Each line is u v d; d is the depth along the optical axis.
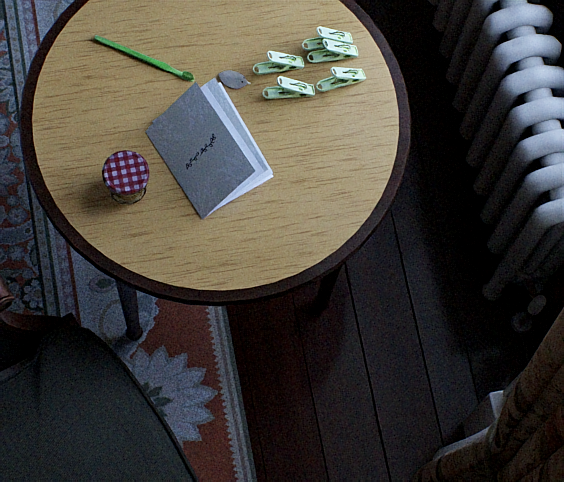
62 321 2.335
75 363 2.230
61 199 2.137
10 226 2.744
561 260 2.547
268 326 2.709
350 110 2.216
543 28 2.433
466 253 2.777
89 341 2.259
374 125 2.210
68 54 2.218
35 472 2.157
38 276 2.714
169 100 2.202
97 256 2.112
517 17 2.391
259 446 2.632
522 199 2.374
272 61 2.174
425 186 2.819
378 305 2.733
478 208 2.809
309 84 2.211
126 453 2.182
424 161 2.837
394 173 2.186
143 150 2.172
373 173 2.183
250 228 2.141
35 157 2.158
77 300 2.702
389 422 2.659
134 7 2.252
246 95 2.213
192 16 2.253
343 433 2.648
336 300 2.732
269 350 2.693
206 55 2.232
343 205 2.162
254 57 2.236
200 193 2.134
